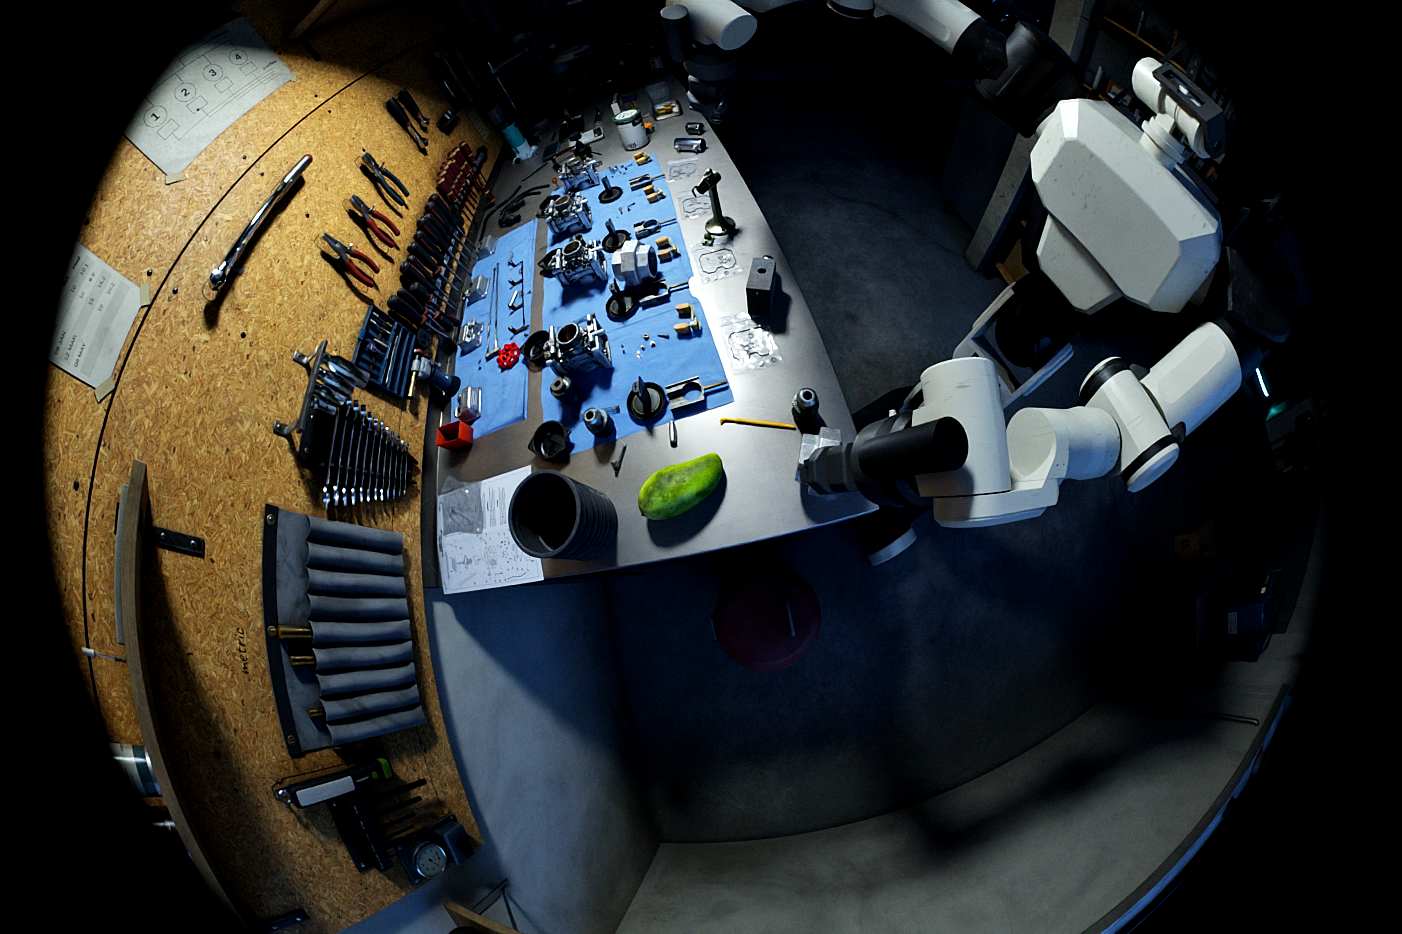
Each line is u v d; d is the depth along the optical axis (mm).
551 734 809
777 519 543
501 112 1031
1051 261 294
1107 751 453
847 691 1153
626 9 2878
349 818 173
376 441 526
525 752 681
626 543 579
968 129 1060
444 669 572
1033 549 1114
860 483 333
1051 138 178
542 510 567
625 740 1185
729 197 771
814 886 630
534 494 534
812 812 999
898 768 988
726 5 220
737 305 667
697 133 895
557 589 1121
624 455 624
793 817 1007
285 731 180
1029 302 394
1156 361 1064
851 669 1178
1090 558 1004
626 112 837
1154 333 1099
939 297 1530
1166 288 133
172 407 126
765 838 990
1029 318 411
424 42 503
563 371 652
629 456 621
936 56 1534
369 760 289
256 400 279
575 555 509
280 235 284
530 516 536
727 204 764
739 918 540
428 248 683
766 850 908
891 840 741
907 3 178
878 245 1688
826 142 2059
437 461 716
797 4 2082
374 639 397
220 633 150
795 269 1733
